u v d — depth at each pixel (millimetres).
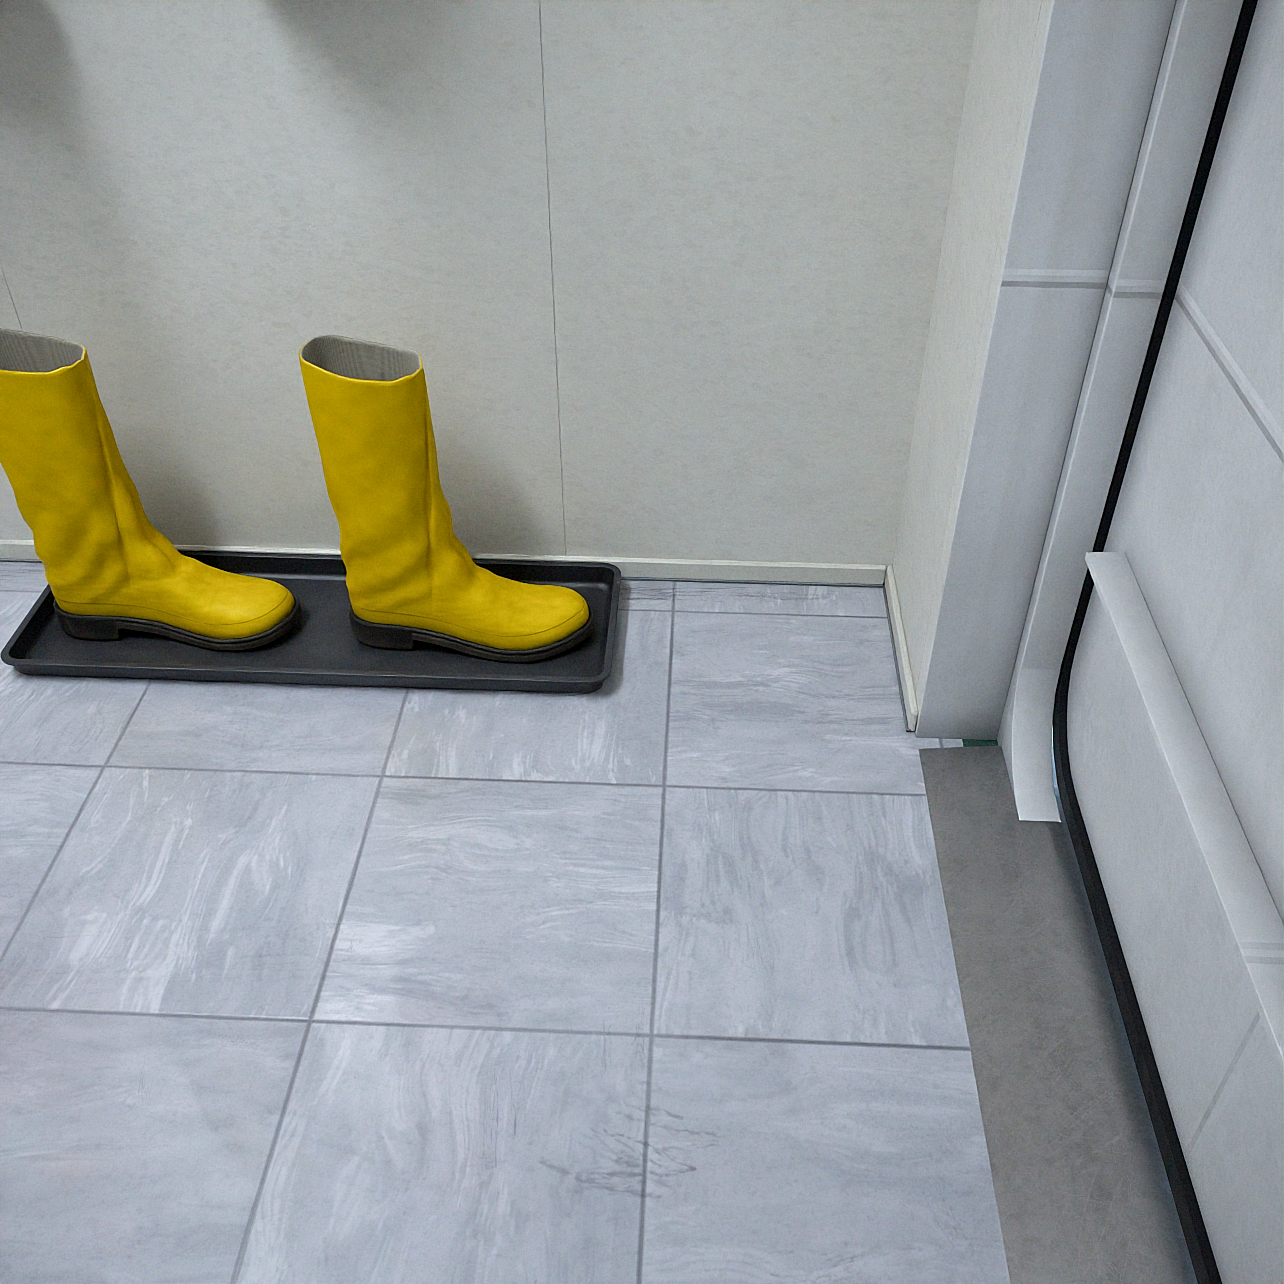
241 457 1554
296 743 1395
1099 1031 1101
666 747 1390
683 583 1625
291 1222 980
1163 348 1074
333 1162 1018
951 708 1373
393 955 1175
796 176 1307
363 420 1314
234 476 1572
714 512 1571
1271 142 882
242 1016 1124
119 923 1203
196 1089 1068
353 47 1249
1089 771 1237
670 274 1380
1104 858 1185
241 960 1170
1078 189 1017
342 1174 1010
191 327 1448
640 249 1364
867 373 1443
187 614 1498
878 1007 1131
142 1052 1096
